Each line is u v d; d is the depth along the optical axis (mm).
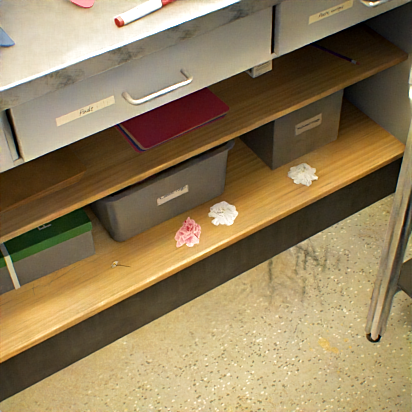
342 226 2147
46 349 1762
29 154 1276
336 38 1993
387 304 1773
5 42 1199
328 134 2095
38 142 1270
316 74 1888
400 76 2003
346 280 2014
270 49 1444
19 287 1801
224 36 1356
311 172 2016
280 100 1821
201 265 1903
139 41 1217
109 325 1844
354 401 1769
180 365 1849
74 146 1728
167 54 1307
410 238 2109
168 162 1684
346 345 1875
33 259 1764
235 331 1913
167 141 1729
